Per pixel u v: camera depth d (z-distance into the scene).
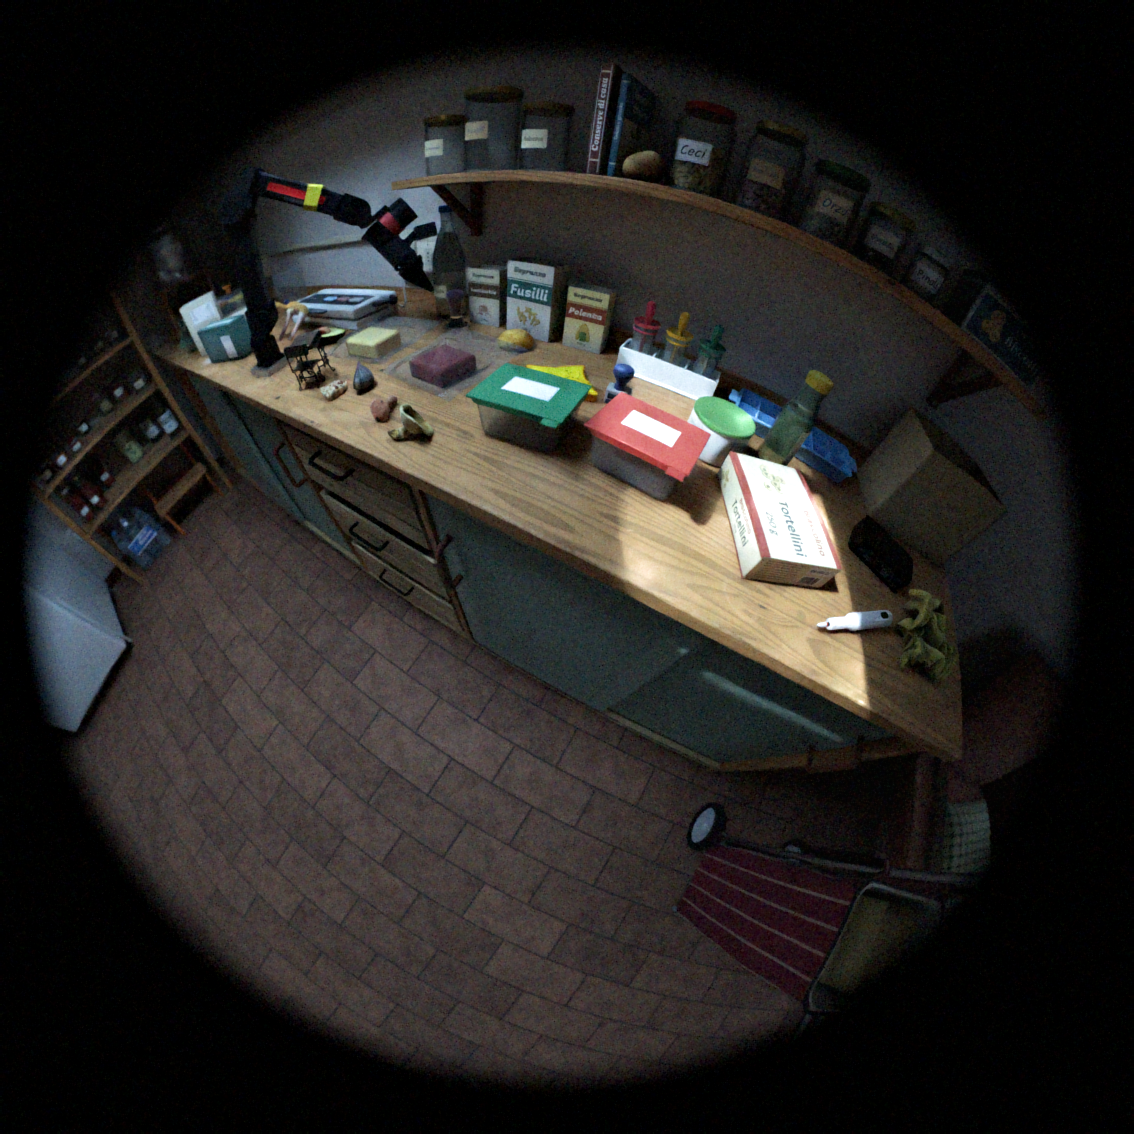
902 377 0.407
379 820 0.862
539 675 1.048
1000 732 0.468
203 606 1.137
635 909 0.774
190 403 1.077
